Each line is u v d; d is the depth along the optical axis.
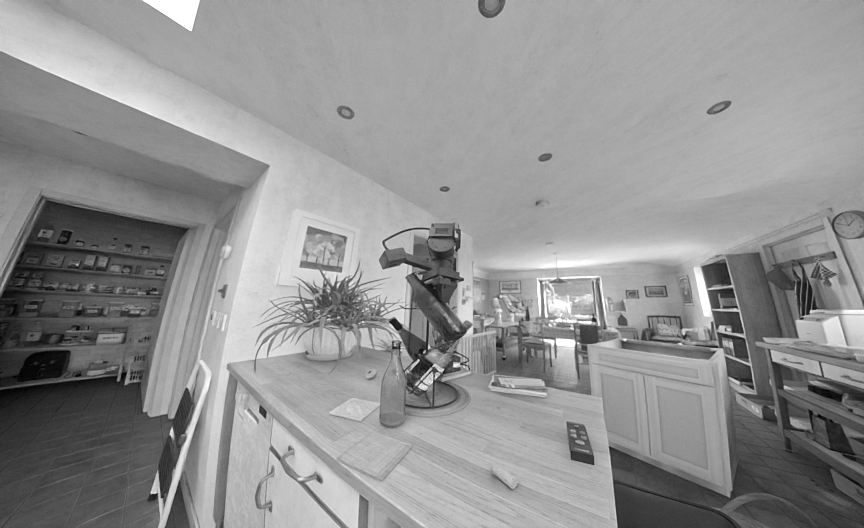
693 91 0.844
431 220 2.344
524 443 0.431
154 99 0.755
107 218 2.330
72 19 0.582
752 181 1.461
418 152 1.358
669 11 0.583
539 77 0.850
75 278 2.087
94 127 0.782
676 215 2.157
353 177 1.556
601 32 0.668
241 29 0.667
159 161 1.408
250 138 1.040
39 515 0.728
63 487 0.841
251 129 1.045
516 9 0.622
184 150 0.969
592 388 1.531
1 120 0.956
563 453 0.396
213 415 0.810
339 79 0.877
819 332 1.181
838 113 0.845
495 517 0.264
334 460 0.371
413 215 2.093
